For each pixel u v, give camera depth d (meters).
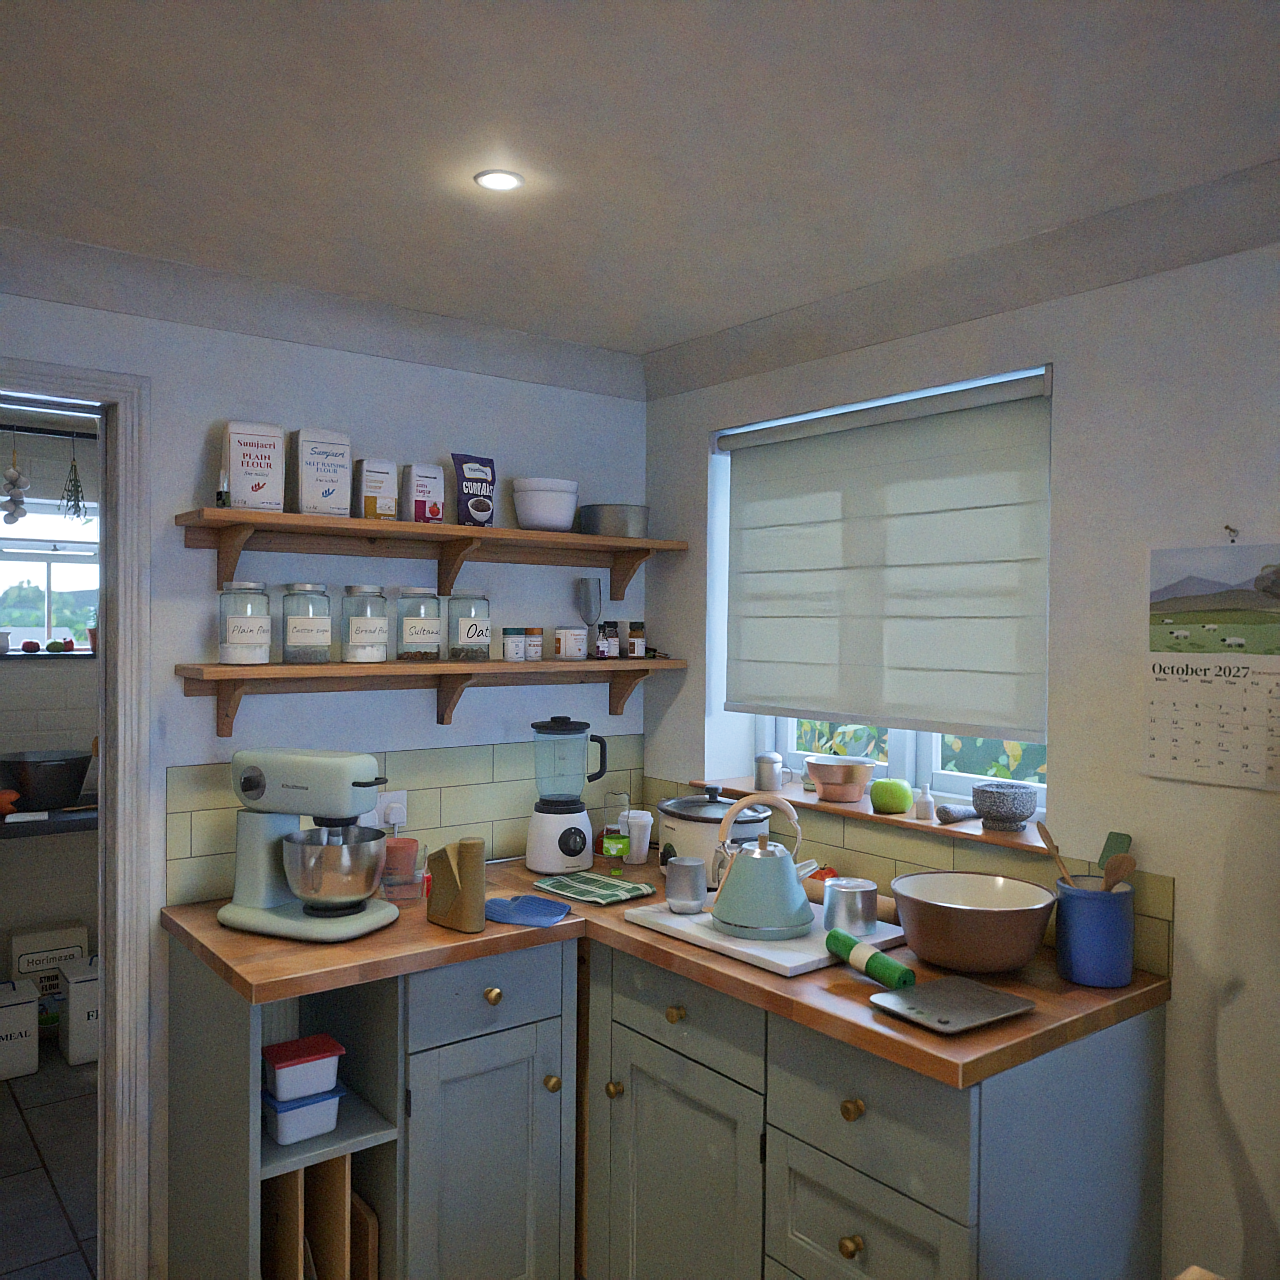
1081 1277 1.733
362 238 2.062
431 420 2.672
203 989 2.094
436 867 2.190
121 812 2.241
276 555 2.442
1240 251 1.808
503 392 2.797
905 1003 1.709
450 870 2.152
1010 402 2.218
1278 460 1.765
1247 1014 1.805
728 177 1.764
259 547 2.401
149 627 2.261
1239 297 1.812
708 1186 2.008
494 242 2.077
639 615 3.084
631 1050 2.179
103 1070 2.323
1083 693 2.034
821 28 1.321
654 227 1.991
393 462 2.481
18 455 3.989
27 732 4.023
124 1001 2.252
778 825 2.661
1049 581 2.090
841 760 2.671
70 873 4.120
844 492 2.569
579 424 2.945
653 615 3.060
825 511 2.617
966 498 2.300
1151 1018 1.858
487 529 2.534
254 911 2.145
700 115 1.550
